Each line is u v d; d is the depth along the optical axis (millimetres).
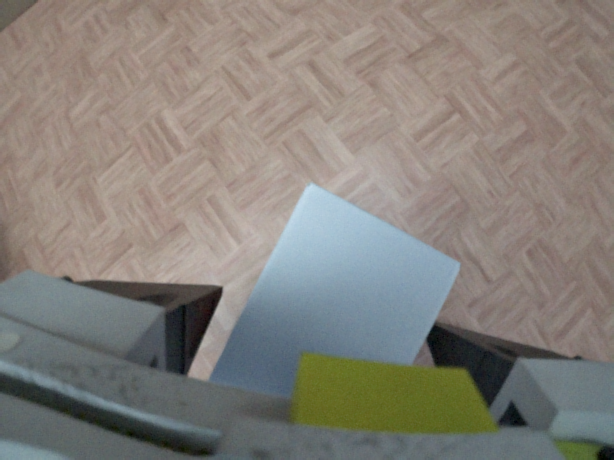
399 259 115
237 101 237
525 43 220
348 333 113
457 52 225
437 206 216
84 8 266
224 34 244
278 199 227
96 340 55
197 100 240
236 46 242
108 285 86
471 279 209
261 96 235
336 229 114
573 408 54
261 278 112
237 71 239
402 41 230
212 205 231
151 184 237
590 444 55
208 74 241
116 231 236
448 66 224
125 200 238
